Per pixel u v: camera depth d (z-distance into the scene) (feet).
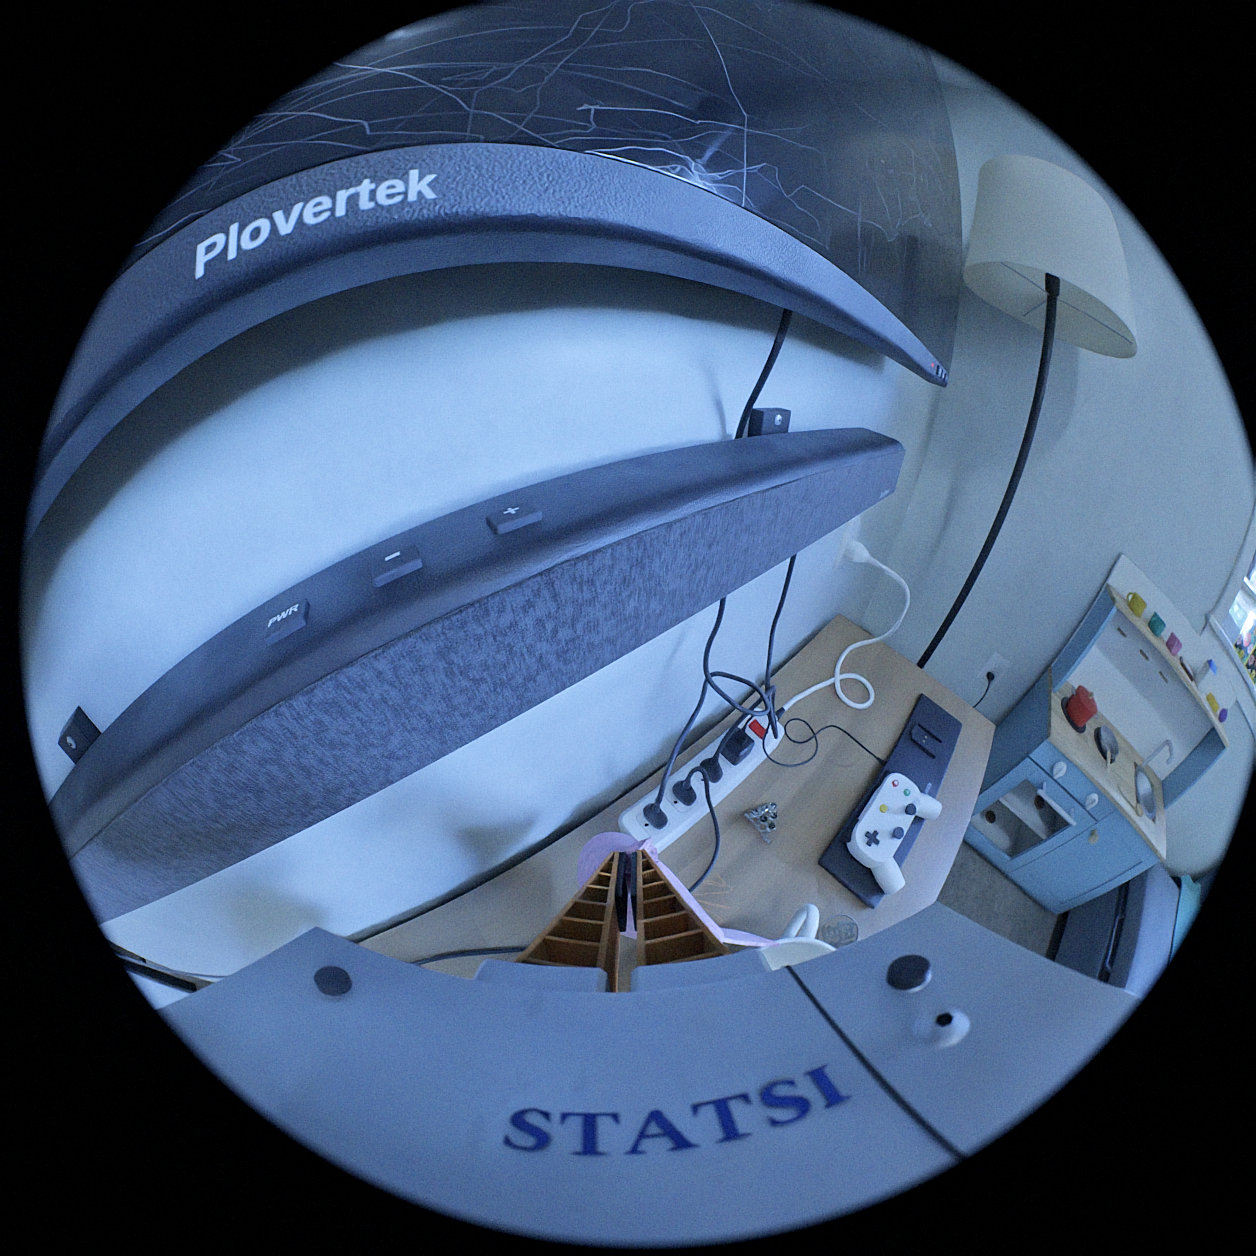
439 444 0.386
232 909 0.290
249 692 0.173
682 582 0.457
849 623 2.089
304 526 0.307
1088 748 1.126
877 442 0.807
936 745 1.339
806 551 1.363
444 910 0.888
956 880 1.939
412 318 0.268
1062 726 1.341
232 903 0.293
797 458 0.562
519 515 0.341
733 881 1.043
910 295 0.412
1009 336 1.170
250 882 0.350
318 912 0.557
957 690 2.806
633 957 0.837
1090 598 1.360
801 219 0.202
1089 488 1.130
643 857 0.355
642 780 1.508
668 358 0.526
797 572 1.408
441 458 0.398
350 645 0.229
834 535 1.513
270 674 0.189
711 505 0.430
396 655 0.248
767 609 1.384
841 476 0.631
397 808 0.635
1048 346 0.722
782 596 1.049
